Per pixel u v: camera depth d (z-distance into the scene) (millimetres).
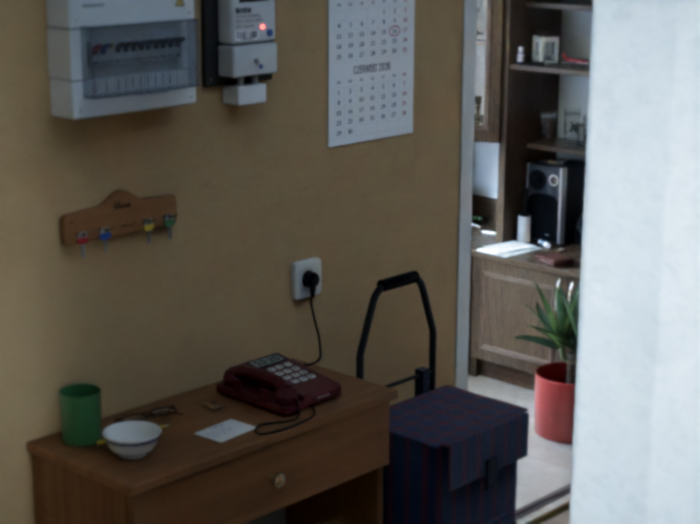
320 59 3220
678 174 297
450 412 3383
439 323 3699
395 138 3450
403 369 3625
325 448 2986
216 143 3037
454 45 3551
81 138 2782
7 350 2742
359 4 3275
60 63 2669
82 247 2793
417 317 3629
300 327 3323
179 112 2949
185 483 2712
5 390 2755
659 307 306
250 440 2821
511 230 5671
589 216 318
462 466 3223
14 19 2628
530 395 5461
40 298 2777
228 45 2962
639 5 298
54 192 2758
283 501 2920
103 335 2906
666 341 306
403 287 3569
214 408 2980
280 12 3106
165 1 2781
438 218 3622
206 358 3124
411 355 3638
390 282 3354
